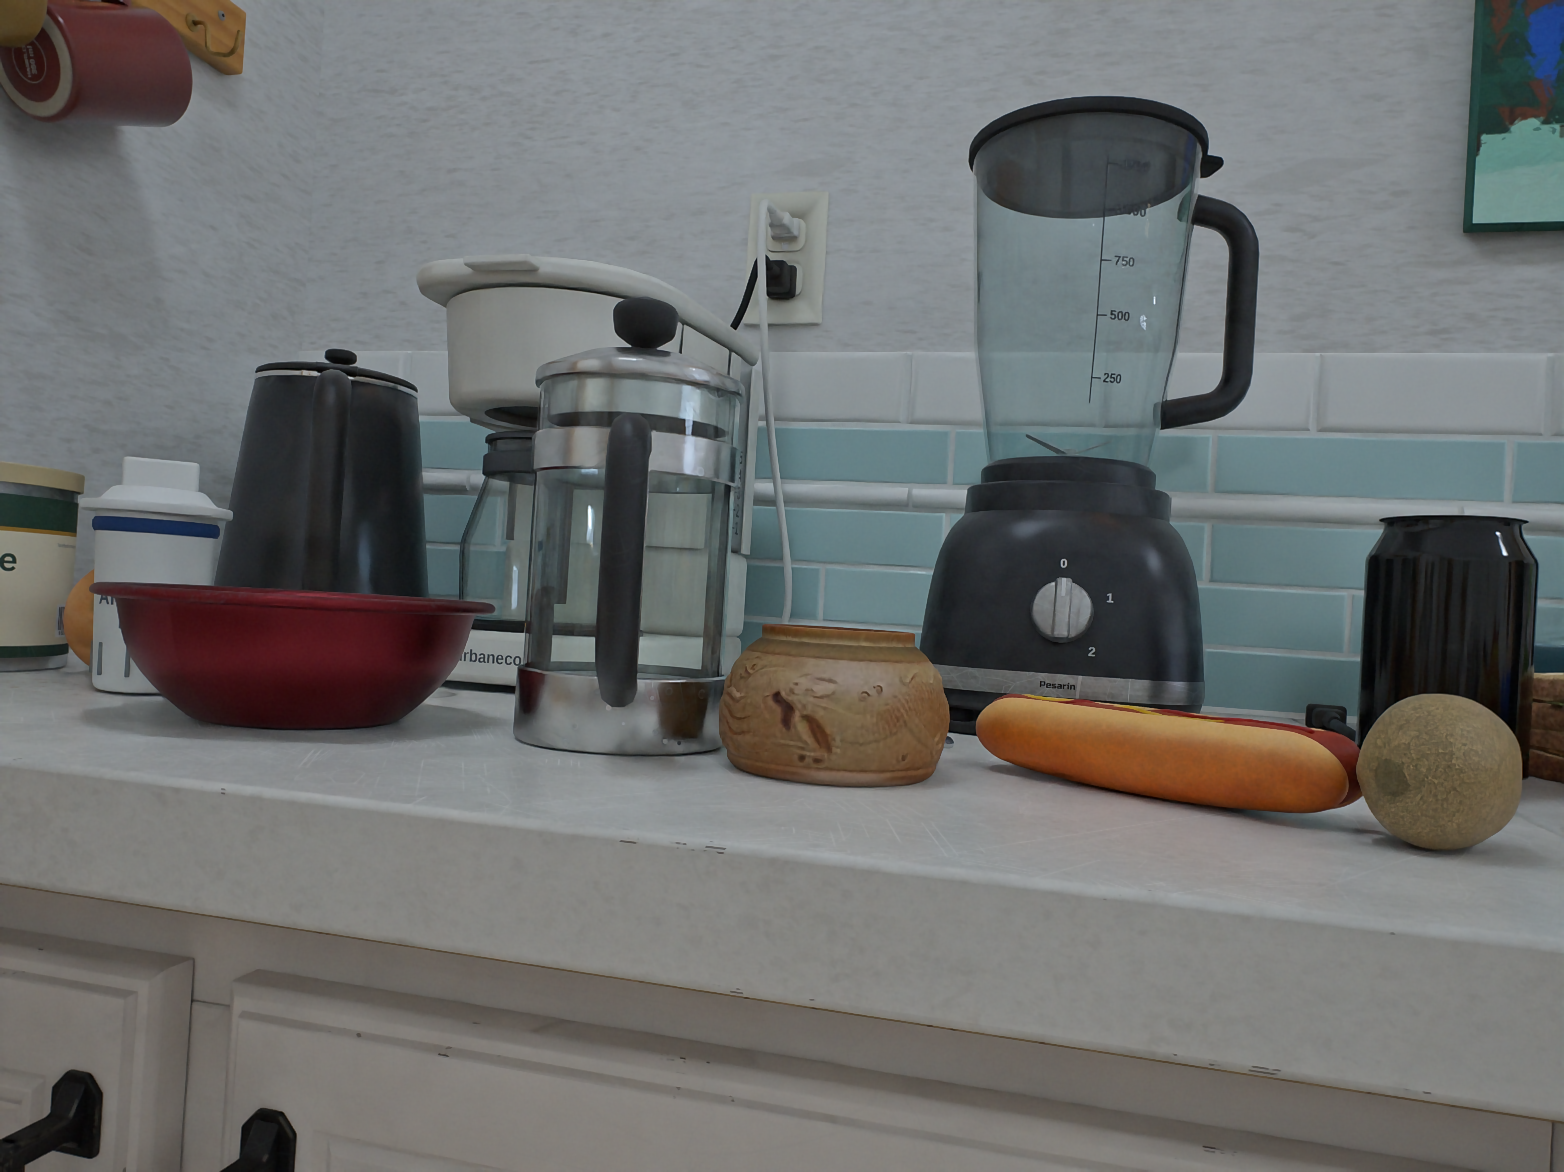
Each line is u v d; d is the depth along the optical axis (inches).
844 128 37.10
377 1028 13.49
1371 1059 9.85
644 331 18.40
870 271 36.76
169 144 35.50
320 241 42.04
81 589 23.47
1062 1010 10.51
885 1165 11.78
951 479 35.59
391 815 12.33
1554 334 31.77
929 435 35.75
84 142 32.49
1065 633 23.67
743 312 34.70
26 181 30.78
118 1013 14.25
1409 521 18.91
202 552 21.72
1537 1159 10.99
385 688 17.81
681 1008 13.22
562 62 39.74
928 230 36.31
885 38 36.84
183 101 32.02
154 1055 14.37
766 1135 12.11
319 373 31.62
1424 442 32.18
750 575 37.10
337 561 29.35
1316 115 33.49
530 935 11.88
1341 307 33.18
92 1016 14.35
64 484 24.92
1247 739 14.68
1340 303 33.19
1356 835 14.00
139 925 15.16
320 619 16.70
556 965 11.82
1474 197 31.64
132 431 34.72
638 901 11.59
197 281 36.94
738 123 38.03
